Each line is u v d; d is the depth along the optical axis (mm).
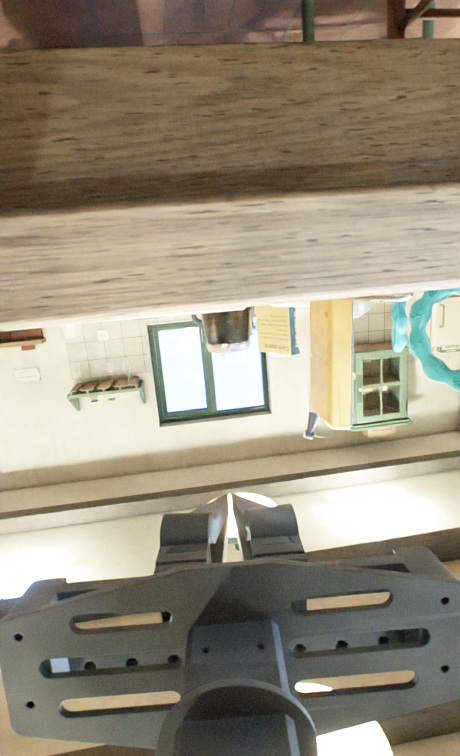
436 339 3358
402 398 3774
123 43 1446
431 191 172
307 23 1220
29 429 3760
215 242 166
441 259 179
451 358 4109
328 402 424
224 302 173
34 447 3803
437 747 1546
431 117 265
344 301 399
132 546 2894
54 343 3617
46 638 141
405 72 257
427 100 262
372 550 2436
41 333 3558
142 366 3748
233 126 252
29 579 2548
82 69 236
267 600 139
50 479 3890
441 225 176
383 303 3887
